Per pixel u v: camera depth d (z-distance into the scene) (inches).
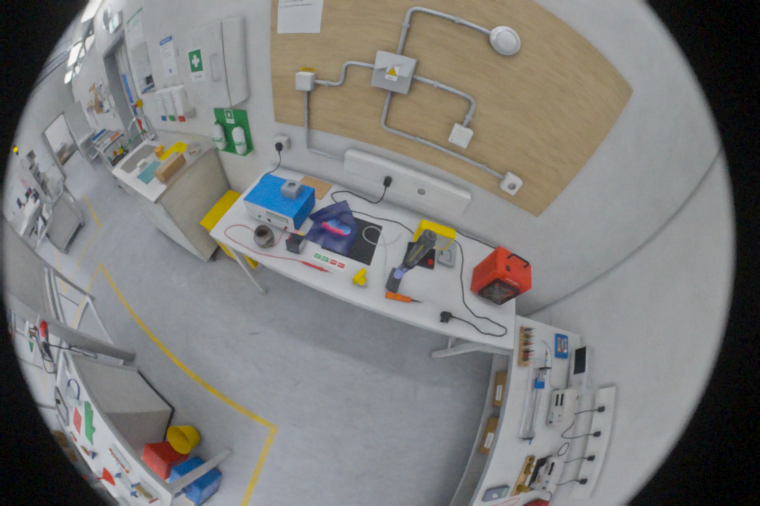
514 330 33.98
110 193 66.60
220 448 30.70
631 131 11.02
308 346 55.00
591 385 21.05
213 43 17.49
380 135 31.91
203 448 28.51
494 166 28.77
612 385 16.92
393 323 62.88
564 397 21.79
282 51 22.82
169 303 50.60
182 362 42.10
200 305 53.75
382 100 26.91
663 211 12.40
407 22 16.10
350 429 43.23
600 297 32.25
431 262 36.08
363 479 33.94
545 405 24.49
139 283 49.87
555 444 18.35
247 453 32.53
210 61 19.25
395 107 27.24
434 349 59.69
